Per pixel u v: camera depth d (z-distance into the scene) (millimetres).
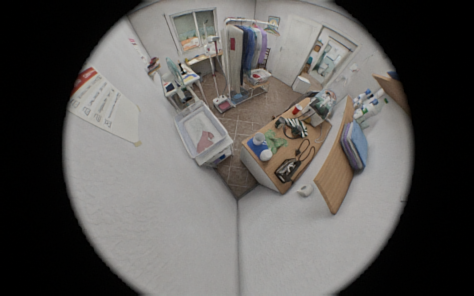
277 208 490
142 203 133
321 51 1458
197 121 907
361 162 160
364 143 178
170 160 414
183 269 75
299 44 975
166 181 290
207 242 224
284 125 754
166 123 621
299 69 1539
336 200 176
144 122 316
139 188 151
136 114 261
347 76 691
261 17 845
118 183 93
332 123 858
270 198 686
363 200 95
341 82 900
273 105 1899
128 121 198
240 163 1502
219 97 1681
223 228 395
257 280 102
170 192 272
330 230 130
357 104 302
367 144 171
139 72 353
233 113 1794
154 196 188
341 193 181
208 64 2014
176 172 404
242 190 1374
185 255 117
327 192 187
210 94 1973
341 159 219
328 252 74
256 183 1410
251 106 1863
